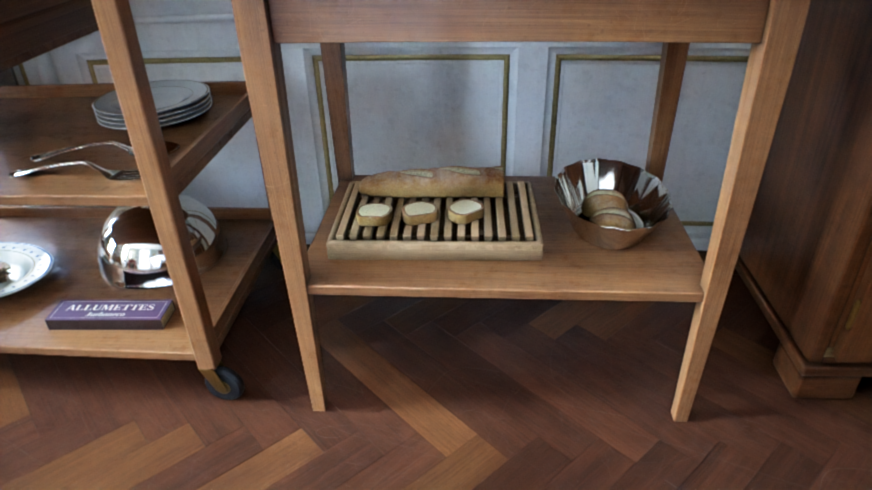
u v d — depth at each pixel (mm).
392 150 1495
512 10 738
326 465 1017
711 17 727
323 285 974
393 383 1180
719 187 1492
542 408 1117
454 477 993
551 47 1335
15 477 998
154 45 1382
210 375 1106
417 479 991
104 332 1112
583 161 1197
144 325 1111
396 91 1417
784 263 1172
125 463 1024
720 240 877
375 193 1137
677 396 1062
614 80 1372
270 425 1094
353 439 1064
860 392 1127
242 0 739
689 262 1009
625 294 946
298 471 1008
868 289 961
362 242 1020
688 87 1369
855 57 944
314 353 1044
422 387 1169
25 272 1264
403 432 1076
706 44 1308
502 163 1489
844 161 975
